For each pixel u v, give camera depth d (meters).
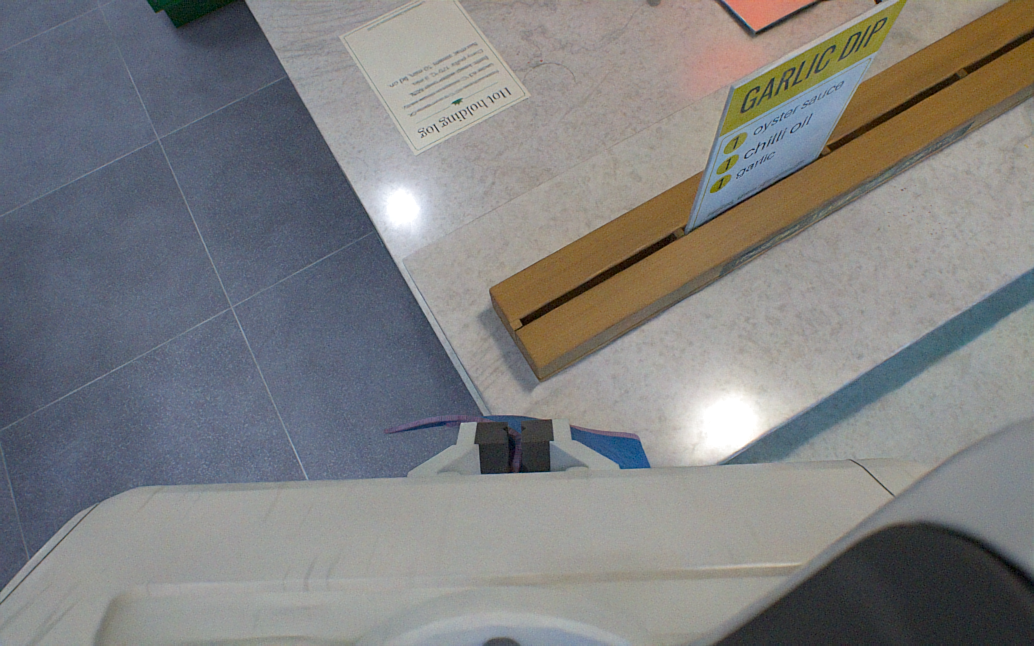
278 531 0.137
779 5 0.745
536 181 0.698
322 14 0.815
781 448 0.574
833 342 0.400
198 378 1.543
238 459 1.462
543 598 0.096
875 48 0.329
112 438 1.505
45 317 1.640
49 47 1.993
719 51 0.742
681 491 0.143
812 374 0.394
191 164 1.780
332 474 1.432
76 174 1.801
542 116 0.729
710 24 0.758
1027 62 0.429
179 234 1.699
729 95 0.296
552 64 0.755
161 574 0.126
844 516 0.132
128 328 1.608
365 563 0.126
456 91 0.751
